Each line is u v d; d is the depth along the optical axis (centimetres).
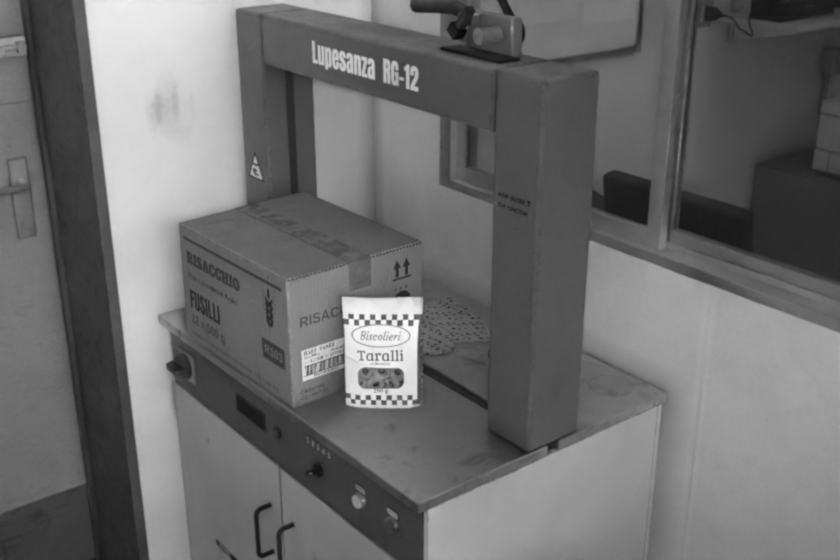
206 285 207.5
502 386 178.8
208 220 211.7
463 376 203.5
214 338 210.3
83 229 228.5
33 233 239.4
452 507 169.9
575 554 195.2
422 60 175.0
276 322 188.9
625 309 205.3
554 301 170.3
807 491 181.8
